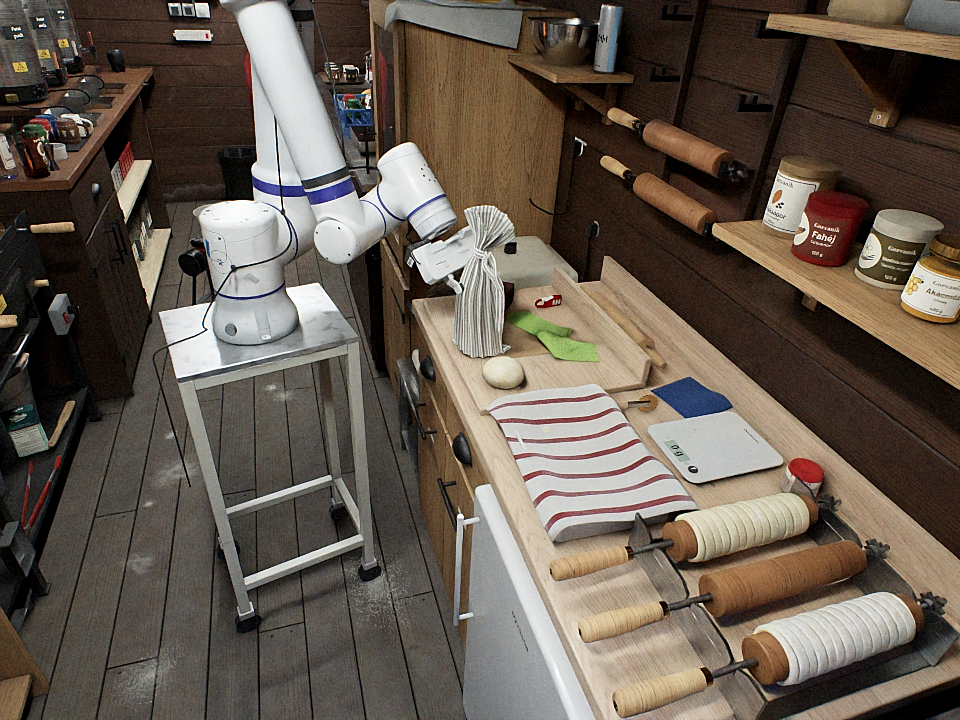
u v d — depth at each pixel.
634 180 1.488
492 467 1.164
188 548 2.035
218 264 1.333
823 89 1.060
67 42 3.195
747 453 1.208
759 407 1.281
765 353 1.272
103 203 2.617
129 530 2.085
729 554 1.019
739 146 1.268
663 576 0.922
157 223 4.043
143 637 1.769
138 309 2.965
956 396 0.909
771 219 1.028
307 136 1.180
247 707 1.623
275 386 2.804
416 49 1.754
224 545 1.589
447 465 1.604
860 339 1.052
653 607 0.844
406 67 1.772
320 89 4.038
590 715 0.838
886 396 1.019
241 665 1.716
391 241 2.274
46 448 2.140
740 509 0.974
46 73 2.689
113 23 3.991
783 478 1.145
